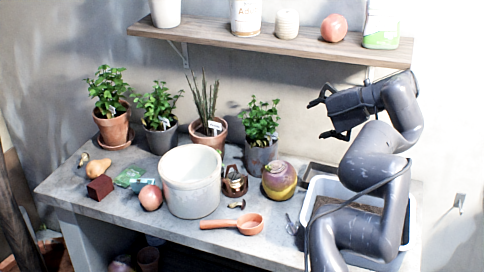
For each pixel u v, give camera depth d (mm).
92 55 1877
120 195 1568
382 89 1050
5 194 1703
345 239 861
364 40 1279
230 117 1760
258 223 1408
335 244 876
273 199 1507
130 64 1822
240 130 1773
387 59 1225
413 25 1330
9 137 2385
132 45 1770
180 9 1606
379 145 908
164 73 1778
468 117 1403
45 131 2250
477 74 1330
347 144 1618
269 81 1613
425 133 1483
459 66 1338
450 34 1304
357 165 871
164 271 1955
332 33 1293
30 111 2217
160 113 1726
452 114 1418
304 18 1447
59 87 2051
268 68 1588
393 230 820
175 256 2022
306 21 1450
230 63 1638
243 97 1690
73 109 2088
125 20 1723
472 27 1272
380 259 827
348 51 1279
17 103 2225
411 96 1034
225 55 1629
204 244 1390
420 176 1569
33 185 2533
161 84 1812
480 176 1484
